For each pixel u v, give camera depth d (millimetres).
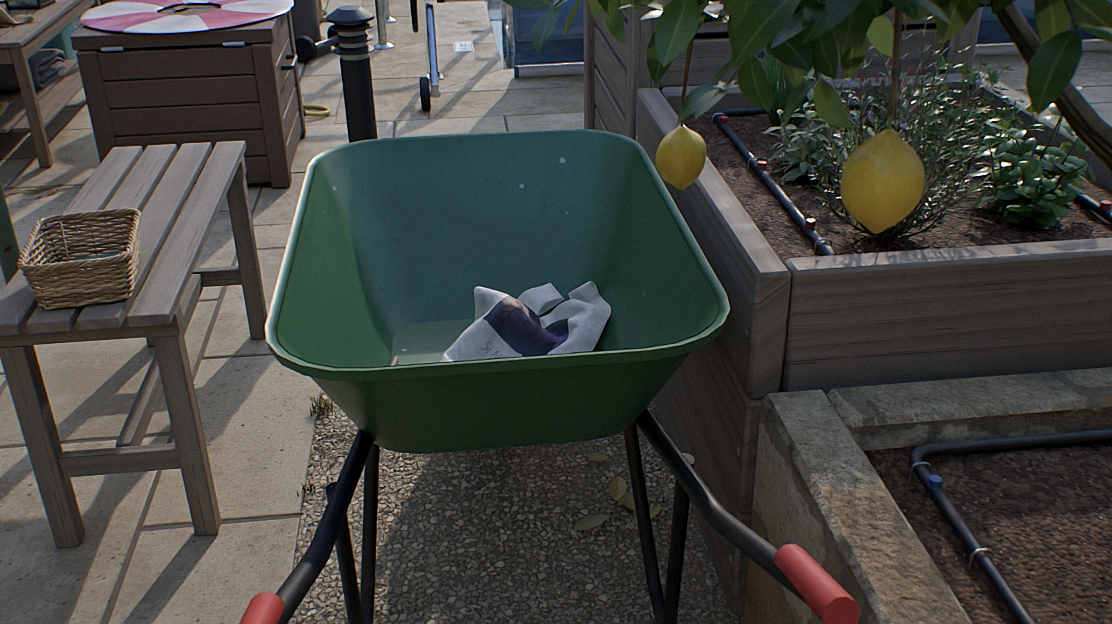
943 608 1079
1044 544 1225
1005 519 1263
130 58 3178
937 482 1288
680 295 1553
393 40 5149
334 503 1300
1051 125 1968
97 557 1852
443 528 1909
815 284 1440
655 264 1688
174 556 1853
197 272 2445
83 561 1843
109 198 2117
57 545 1869
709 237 1673
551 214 1990
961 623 1060
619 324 1766
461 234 1964
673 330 1539
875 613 1085
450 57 4849
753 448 1553
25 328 1678
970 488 1322
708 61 2281
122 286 1669
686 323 1502
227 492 2009
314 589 1777
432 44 4151
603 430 1496
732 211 1618
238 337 2544
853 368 1510
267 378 2374
